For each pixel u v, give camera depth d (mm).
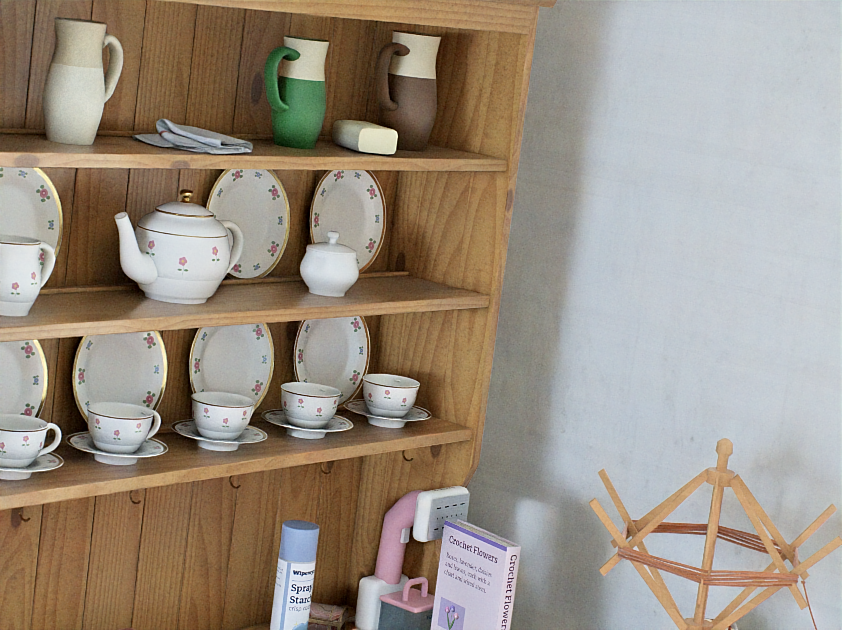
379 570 3470
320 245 3219
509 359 3826
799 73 3435
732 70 3512
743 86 3500
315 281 3210
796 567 3095
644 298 3640
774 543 3260
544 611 3802
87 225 3033
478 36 3423
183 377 3243
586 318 3717
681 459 3608
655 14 3600
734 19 3505
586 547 3739
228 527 3388
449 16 3202
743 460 3532
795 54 3437
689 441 3596
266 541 3466
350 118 3420
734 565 3552
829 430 3430
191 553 3334
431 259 3505
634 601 3681
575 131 3713
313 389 3307
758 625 3529
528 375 3801
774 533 3211
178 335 3217
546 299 3768
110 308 2889
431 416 3520
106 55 2998
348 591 3652
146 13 3041
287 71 3125
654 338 3631
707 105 3544
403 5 3116
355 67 3405
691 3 3555
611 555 3706
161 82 3088
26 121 2911
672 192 3595
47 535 3091
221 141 2923
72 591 3152
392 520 3447
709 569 3026
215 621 3408
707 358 3567
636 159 3637
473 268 3451
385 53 3277
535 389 3793
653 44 3605
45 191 2938
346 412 3467
